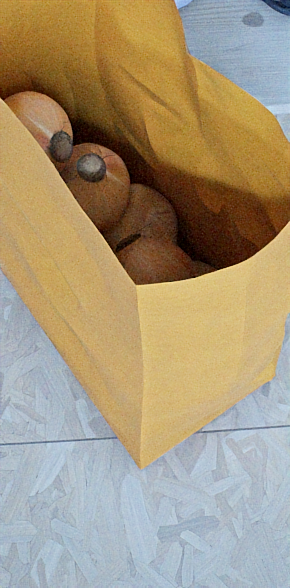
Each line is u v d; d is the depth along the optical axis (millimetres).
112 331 1044
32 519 1230
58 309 1147
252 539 1226
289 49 1317
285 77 1303
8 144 991
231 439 1268
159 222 1187
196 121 1061
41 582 1204
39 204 1016
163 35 1028
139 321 933
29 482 1246
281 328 1059
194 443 1265
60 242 1028
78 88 1196
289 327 1318
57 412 1277
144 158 1196
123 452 1260
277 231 1021
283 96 1293
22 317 1319
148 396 1084
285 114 1424
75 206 909
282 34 1325
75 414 1276
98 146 1155
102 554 1217
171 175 1159
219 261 1216
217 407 1196
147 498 1241
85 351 1210
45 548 1218
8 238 1206
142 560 1215
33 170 977
